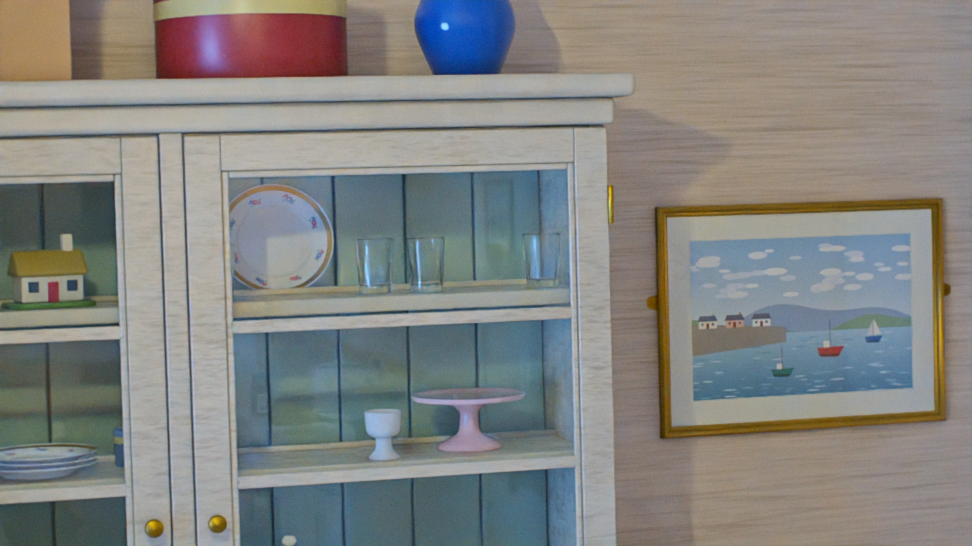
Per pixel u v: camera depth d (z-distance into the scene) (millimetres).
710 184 2952
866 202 3003
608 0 2902
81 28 2711
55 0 2417
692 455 2960
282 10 2487
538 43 2877
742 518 2984
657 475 2947
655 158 2929
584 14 2893
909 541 3056
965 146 3057
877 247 3021
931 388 3052
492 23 2626
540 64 2879
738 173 2963
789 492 3002
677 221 2937
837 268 3005
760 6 2963
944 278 3055
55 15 2418
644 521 2944
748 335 2972
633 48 2914
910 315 3039
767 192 2976
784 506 3000
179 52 2507
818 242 2996
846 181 3008
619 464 2931
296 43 2498
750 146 2966
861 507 3033
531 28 2874
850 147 3008
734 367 2968
